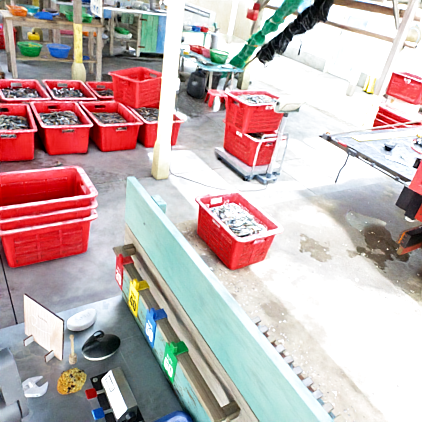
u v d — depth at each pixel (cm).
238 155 414.6
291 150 498.8
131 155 409.2
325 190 416.5
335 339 240.7
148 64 758.4
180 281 89.9
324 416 57.8
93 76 628.1
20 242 236.0
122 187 351.3
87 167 371.6
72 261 259.9
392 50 463.7
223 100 621.4
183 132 488.7
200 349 86.9
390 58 467.4
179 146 449.9
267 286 271.5
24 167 352.0
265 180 396.3
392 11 472.4
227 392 79.5
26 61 636.1
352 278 295.3
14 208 218.8
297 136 548.4
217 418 73.3
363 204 403.6
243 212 308.3
